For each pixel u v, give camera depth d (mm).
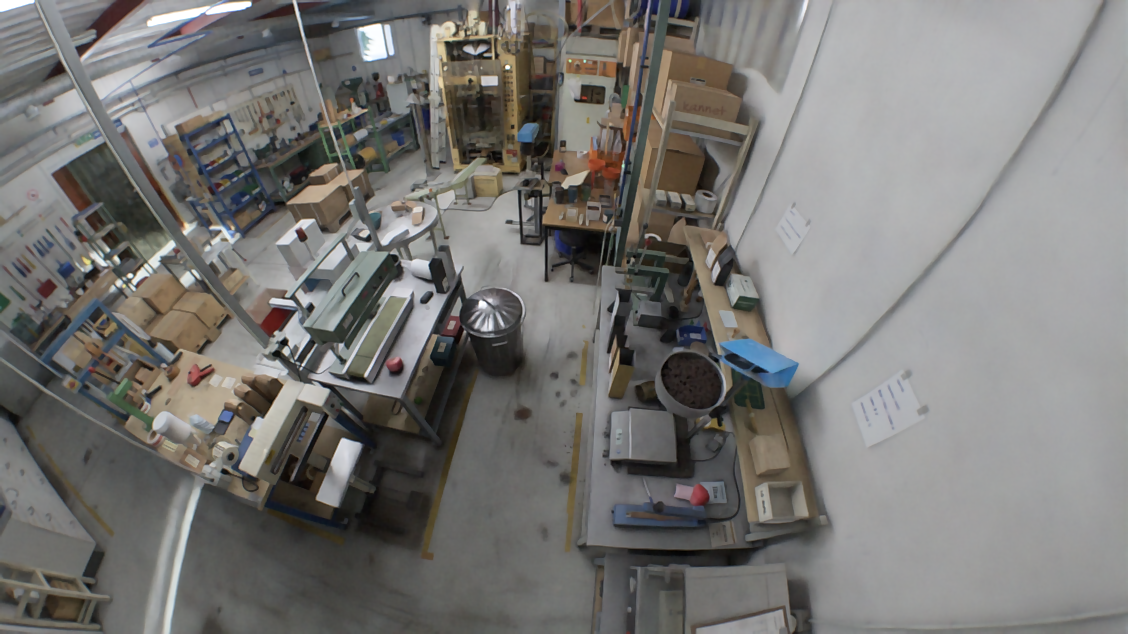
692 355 1076
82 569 819
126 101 2420
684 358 1066
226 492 894
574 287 3356
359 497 1867
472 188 4488
